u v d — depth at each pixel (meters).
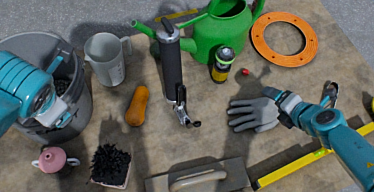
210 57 1.006
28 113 0.376
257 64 1.062
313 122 0.634
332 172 0.902
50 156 0.746
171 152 0.895
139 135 0.912
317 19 1.181
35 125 0.726
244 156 0.905
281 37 1.126
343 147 0.546
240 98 0.995
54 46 0.820
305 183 0.881
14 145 0.871
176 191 0.831
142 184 0.846
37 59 0.867
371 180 0.465
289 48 1.105
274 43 1.111
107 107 0.946
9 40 0.770
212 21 0.894
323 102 0.714
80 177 0.843
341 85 1.047
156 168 0.870
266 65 1.063
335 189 0.879
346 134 0.565
